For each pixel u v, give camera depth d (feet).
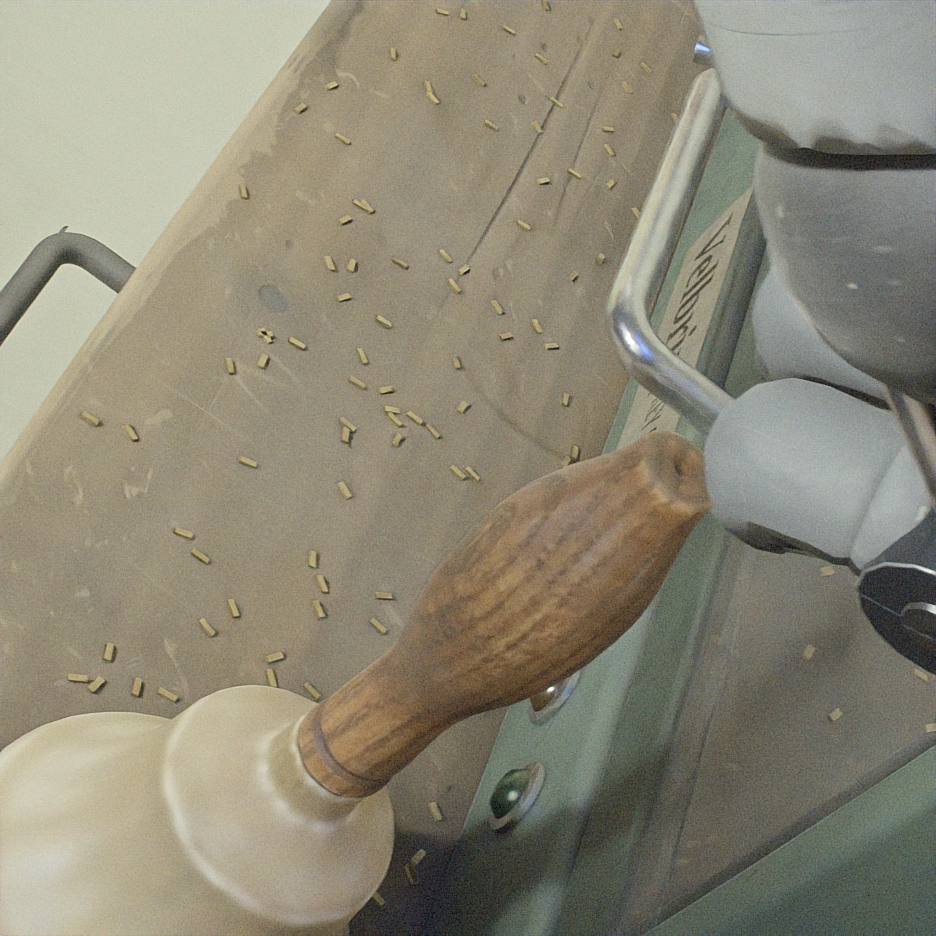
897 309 0.303
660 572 0.916
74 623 1.327
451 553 0.971
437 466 1.602
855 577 1.495
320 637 1.440
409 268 1.713
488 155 1.864
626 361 1.442
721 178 1.938
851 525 0.498
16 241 3.446
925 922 0.944
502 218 1.823
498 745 1.442
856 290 0.307
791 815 1.317
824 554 0.505
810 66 0.288
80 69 3.181
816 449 0.503
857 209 0.300
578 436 1.718
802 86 0.291
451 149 1.837
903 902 0.939
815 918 0.964
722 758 1.310
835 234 0.304
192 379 1.505
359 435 1.572
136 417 1.454
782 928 0.975
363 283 1.670
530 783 1.309
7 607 1.304
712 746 1.311
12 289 1.974
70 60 3.175
